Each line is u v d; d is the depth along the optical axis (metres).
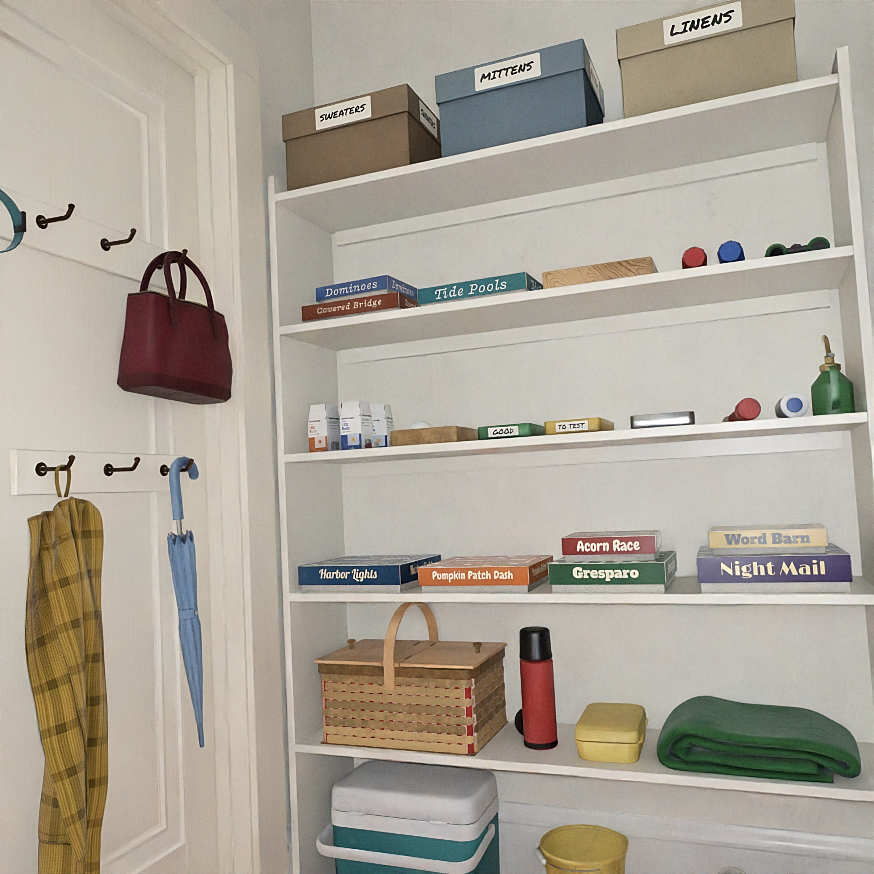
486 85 1.812
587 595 1.668
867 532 1.613
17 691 1.376
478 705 1.799
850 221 1.525
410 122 1.903
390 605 2.163
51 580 1.349
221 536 1.848
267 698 1.862
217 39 1.860
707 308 1.871
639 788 1.900
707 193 1.900
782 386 1.821
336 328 1.941
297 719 1.936
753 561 1.559
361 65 2.267
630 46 1.693
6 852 1.334
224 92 1.910
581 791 1.951
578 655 1.968
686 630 1.876
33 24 1.499
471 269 2.116
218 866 1.814
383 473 2.166
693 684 1.865
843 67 1.532
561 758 1.719
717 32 1.628
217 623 1.839
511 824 1.994
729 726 1.619
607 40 2.006
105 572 1.581
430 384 2.146
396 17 2.232
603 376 1.974
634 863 1.880
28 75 1.490
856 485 1.728
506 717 1.981
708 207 1.898
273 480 1.949
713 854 1.816
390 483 2.178
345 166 1.946
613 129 1.690
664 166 1.901
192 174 1.903
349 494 2.224
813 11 1.829
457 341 2.102
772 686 1.802
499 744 1.833
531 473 2.032
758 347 1.843
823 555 1.517
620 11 1.996
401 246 2.196
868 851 1.706
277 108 2.126
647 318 1.921
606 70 2.003
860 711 1.735
